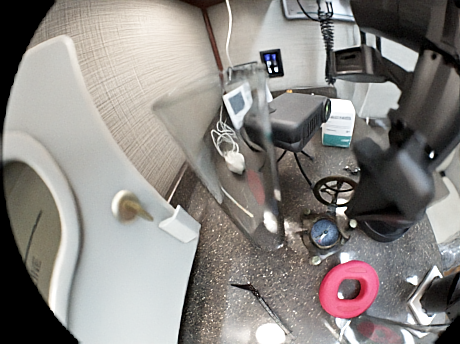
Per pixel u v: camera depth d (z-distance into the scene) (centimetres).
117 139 15.2
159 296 7.2
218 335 9.3
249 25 41.7
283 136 17.4
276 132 17.8
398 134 6.7
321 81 55.0
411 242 11.8
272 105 21.5
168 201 23.5
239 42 47.1
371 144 7.2
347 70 9.1
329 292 11.0
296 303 12.4
